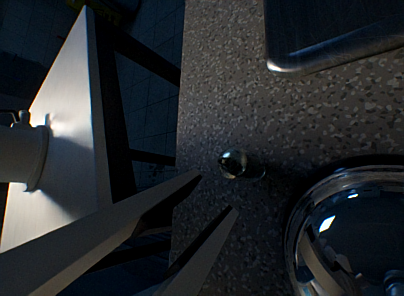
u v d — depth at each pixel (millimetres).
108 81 298
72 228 50
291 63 129
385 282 52
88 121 241
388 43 100
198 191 162
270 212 124
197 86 186
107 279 1108
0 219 1915
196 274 56
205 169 162
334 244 62
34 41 2282
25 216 342
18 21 2185
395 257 52
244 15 166
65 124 296
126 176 233
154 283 1081
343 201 64
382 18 104
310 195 83
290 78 132
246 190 137
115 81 311
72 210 223
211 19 191
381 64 103
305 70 124
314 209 71
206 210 154
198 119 177
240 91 155
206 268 59
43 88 446
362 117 104
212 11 192
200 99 180
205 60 185
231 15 176
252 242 127
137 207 62
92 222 53
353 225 60
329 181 80
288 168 122
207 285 141
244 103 151
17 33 2167
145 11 2234
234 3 176
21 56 2174
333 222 64
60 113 324
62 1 2564
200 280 56
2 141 303
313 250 66
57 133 313
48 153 325
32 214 318
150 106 1809
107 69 311
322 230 65
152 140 1695
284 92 133
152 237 1462
